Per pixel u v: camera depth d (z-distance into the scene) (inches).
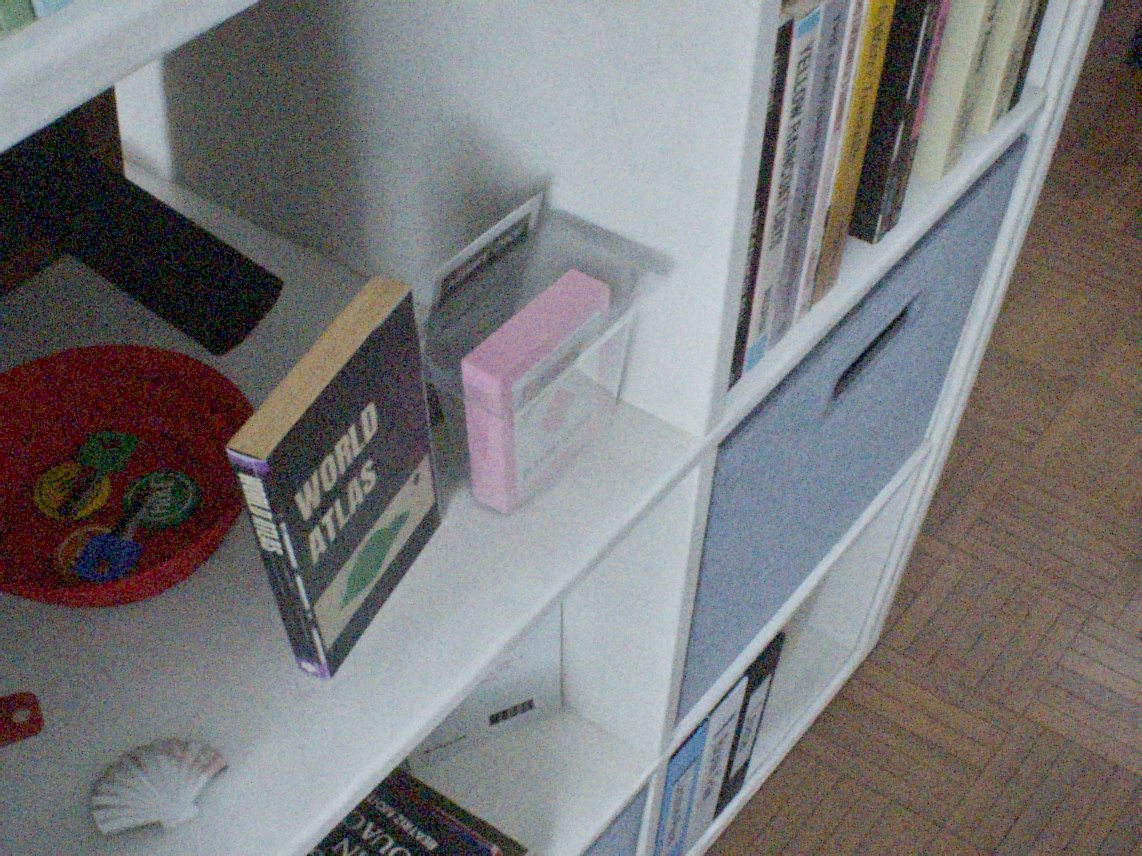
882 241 27.80
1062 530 58.53
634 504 23.59
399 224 25.18
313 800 20.09
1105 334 66.05
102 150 26.28
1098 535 58.34
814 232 24.32
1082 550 57.85
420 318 26.41
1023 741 52.10
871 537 47.45
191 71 25.57
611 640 31.98
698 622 31.60
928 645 54.94
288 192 26.59
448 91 21.77
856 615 51.30
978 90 27.86
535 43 19.89
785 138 21.01
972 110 28.24
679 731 35.87
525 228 21.69
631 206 21.22
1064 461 60.97
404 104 22.64
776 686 52.10
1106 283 68.35
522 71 20.47
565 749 35.55
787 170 21.75
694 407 23.90
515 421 21.55
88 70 9.37
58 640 21.83
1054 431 62.09
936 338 35.61
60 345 26.02
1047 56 30.69
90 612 22.17
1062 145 75.54
